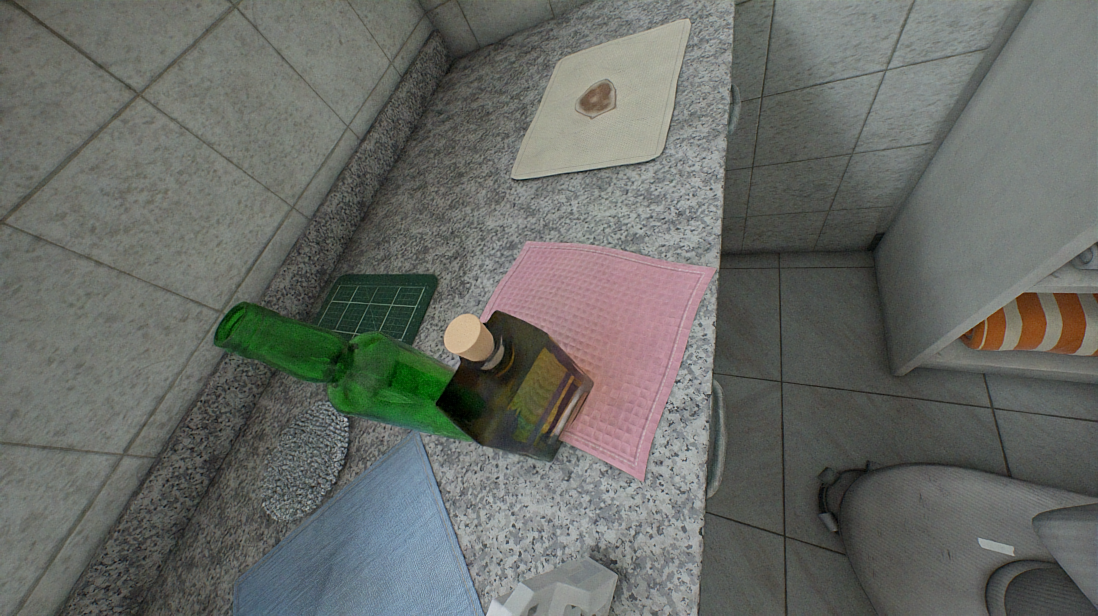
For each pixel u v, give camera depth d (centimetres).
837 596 77.0
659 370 29.2
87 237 39.1
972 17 57.3
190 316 47.0
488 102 66.7
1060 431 74.4
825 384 95.6
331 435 41.6
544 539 27.1
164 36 43.6
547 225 43.6
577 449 29.2
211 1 47.3
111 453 41.4
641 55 51.8
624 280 34.9
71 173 37.9
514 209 47.9
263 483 42.1
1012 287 54.8
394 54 73.2
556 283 38.5
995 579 53.2
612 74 52.7
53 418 37.7
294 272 56.3
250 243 52.6
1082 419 73.9
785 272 113.9
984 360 76.0
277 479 41.5
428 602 28.4
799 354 101.5
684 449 25.9
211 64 47.6
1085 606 41.0
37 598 37.3
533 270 40.9
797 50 67.5
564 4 71.1
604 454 27.9
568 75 58.1
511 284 41.2
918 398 86.3
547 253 41.1
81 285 38.9
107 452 41.2
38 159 36.0
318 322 55.4
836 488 75.2
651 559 23.7
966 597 54.6
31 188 35.8
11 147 34.6
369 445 39.2
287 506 38.5
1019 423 77.4
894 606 57.3
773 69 71.3
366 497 35.8
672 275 32.8
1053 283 52.9
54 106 36.7
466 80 76.4
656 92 46.2
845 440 88.5
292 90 56.6
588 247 38.8
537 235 43.5
